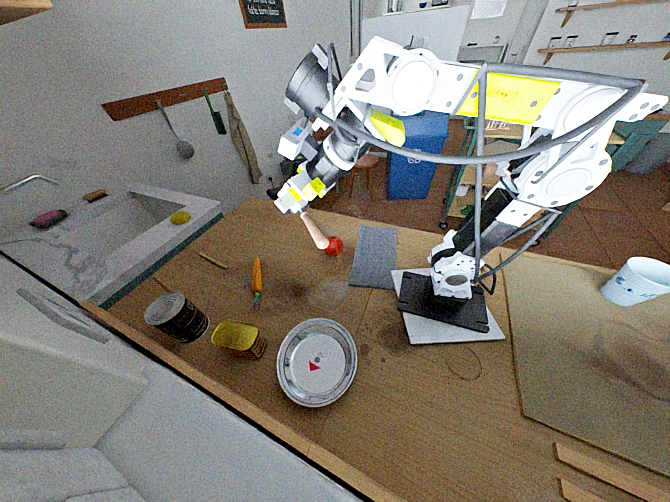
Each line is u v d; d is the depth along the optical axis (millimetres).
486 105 226
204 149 1651
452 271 421
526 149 181
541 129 288
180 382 281
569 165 250
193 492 209
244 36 1731
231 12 1592
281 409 428
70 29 962
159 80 1297
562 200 287
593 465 336
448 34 1865
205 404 261
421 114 2013
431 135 1862
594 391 399
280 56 2130
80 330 312
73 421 219
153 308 488
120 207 1137
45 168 989
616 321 484
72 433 221
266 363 492
